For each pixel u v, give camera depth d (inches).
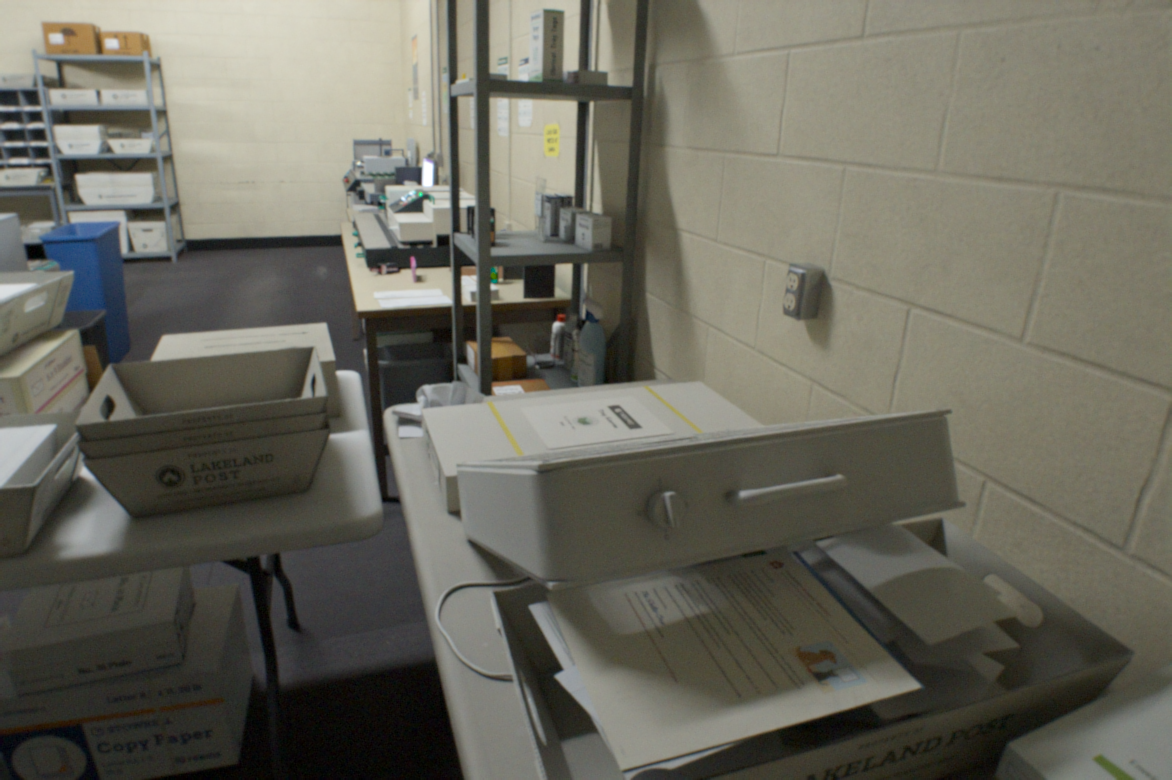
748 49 56.11
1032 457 35.57
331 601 79.44
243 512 44.71
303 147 280.84
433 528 43.93
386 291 99.67
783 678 23.24
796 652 24.45
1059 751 23.58
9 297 50.69
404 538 92.22
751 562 29.59
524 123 119.42
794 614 26.43
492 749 28.37
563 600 26.83
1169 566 29.38
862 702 22.27
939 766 26.77
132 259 261.18
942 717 24.84
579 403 57.12
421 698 66.45
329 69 274.31
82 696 51.83
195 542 41.46
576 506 24.80
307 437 45.77
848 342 48.31
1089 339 32.15
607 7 81.97
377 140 272.45
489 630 35.23
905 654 27.29
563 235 85.30
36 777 53.15
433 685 68.11
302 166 283.14
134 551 40.30
